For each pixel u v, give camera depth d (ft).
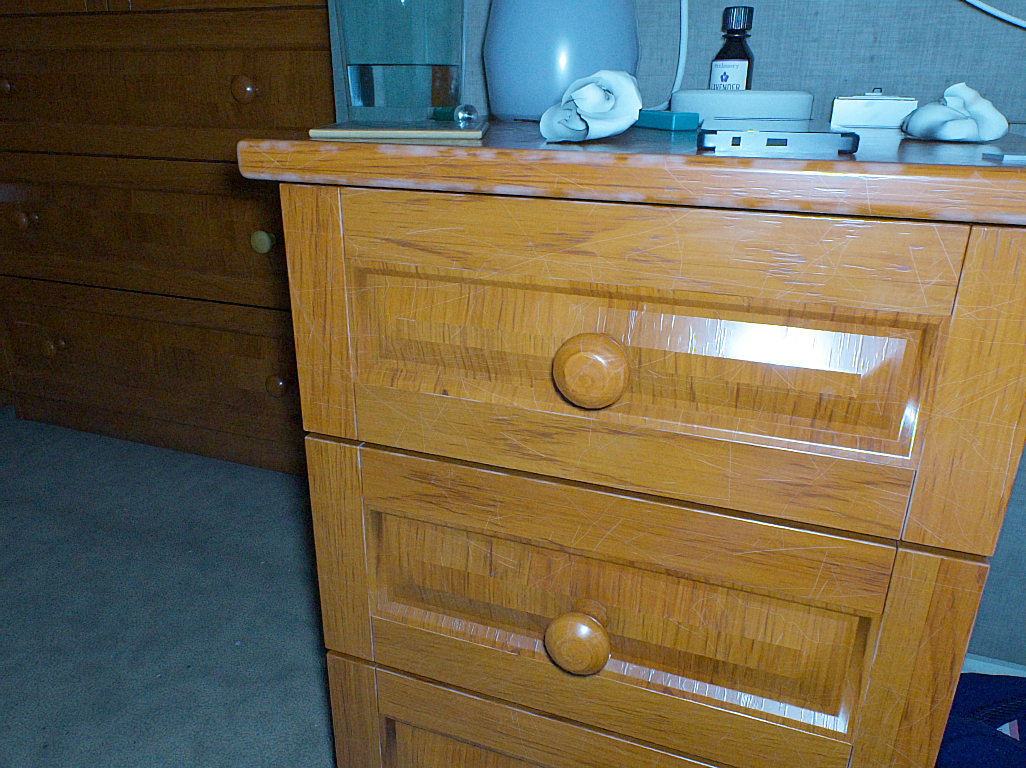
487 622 1.631
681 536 1.367
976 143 1.372
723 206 1.129
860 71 2.121
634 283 1.241
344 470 1.594
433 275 1.376
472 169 1.234
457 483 1.503
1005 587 2.459
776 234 1.139
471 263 1.331
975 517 1.175
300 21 3.326
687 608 1.428
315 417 1.573
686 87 2.292
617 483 1.377
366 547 1.649
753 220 1.143
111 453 4.596
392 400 1.491
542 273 1.291
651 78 2.318
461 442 1.467
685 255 1.196
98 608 3.254
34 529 3.819
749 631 1.392
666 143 1.324
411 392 1.468
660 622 1.449
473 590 1.586
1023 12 1.952
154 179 3.898
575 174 1.178
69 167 4.070
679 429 1.302
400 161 1.274
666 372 1.276
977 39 2.004
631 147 1.240
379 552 1.661
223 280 3.961
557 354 1.224
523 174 1.207
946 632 1.253
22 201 4.285
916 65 2.071
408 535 1.618
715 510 1.339
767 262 1.157
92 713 2.717
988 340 1.086
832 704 1.403
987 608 2.503
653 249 1.211
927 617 1.256
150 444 4.690
